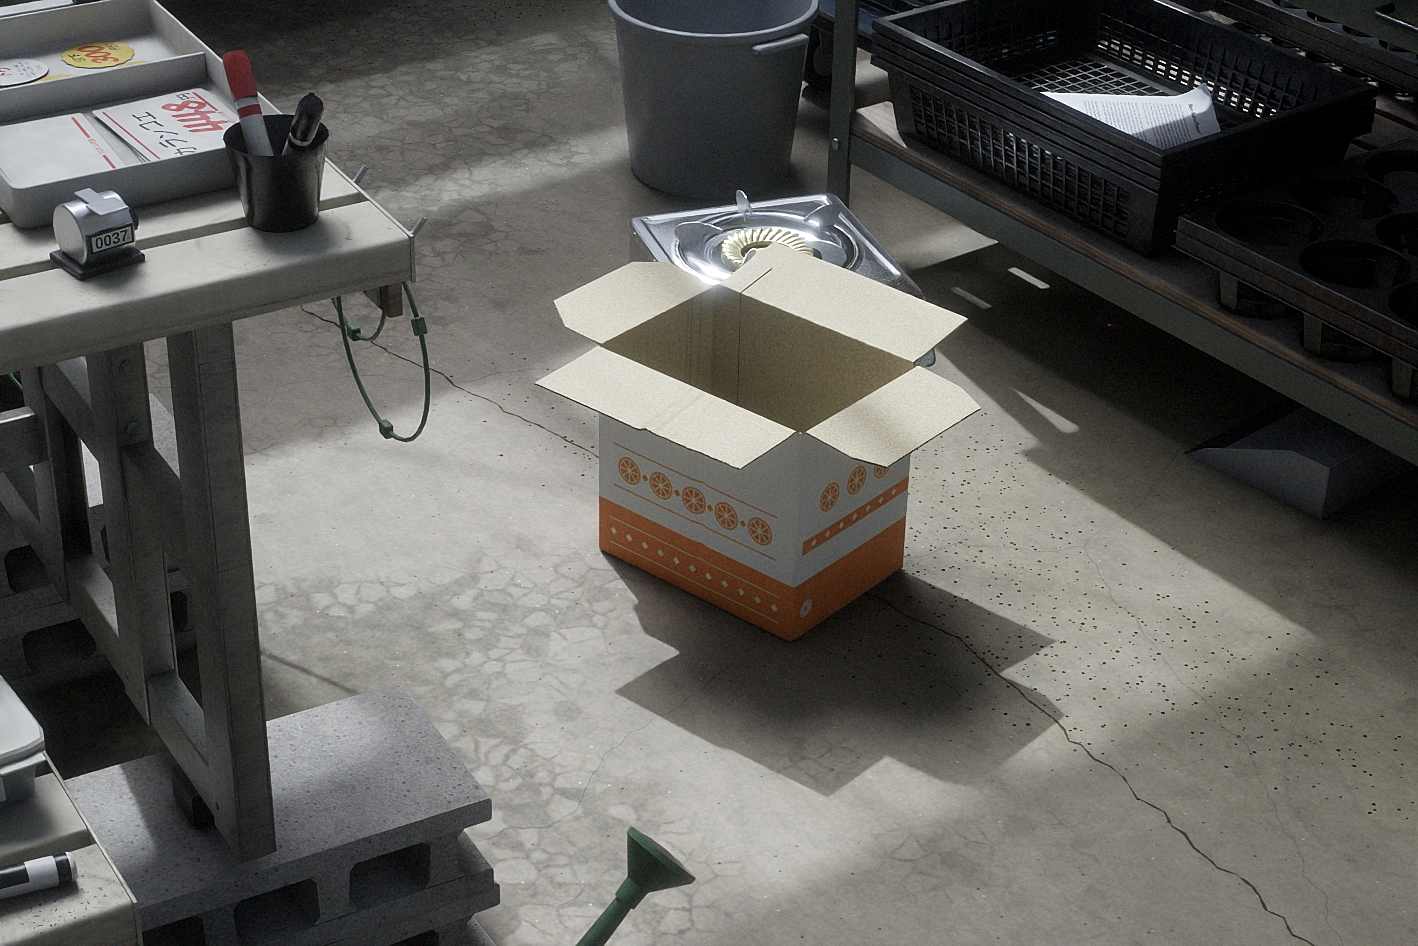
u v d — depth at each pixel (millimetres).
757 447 2604
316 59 4145
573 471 3061
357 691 2674
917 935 2366
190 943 2150
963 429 3164
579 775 2561
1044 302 3460
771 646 2758
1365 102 3200
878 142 3428
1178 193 3053
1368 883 2441
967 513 2996
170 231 1864
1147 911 2401
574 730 2624
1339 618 2824
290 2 4359
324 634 2761
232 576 1938
